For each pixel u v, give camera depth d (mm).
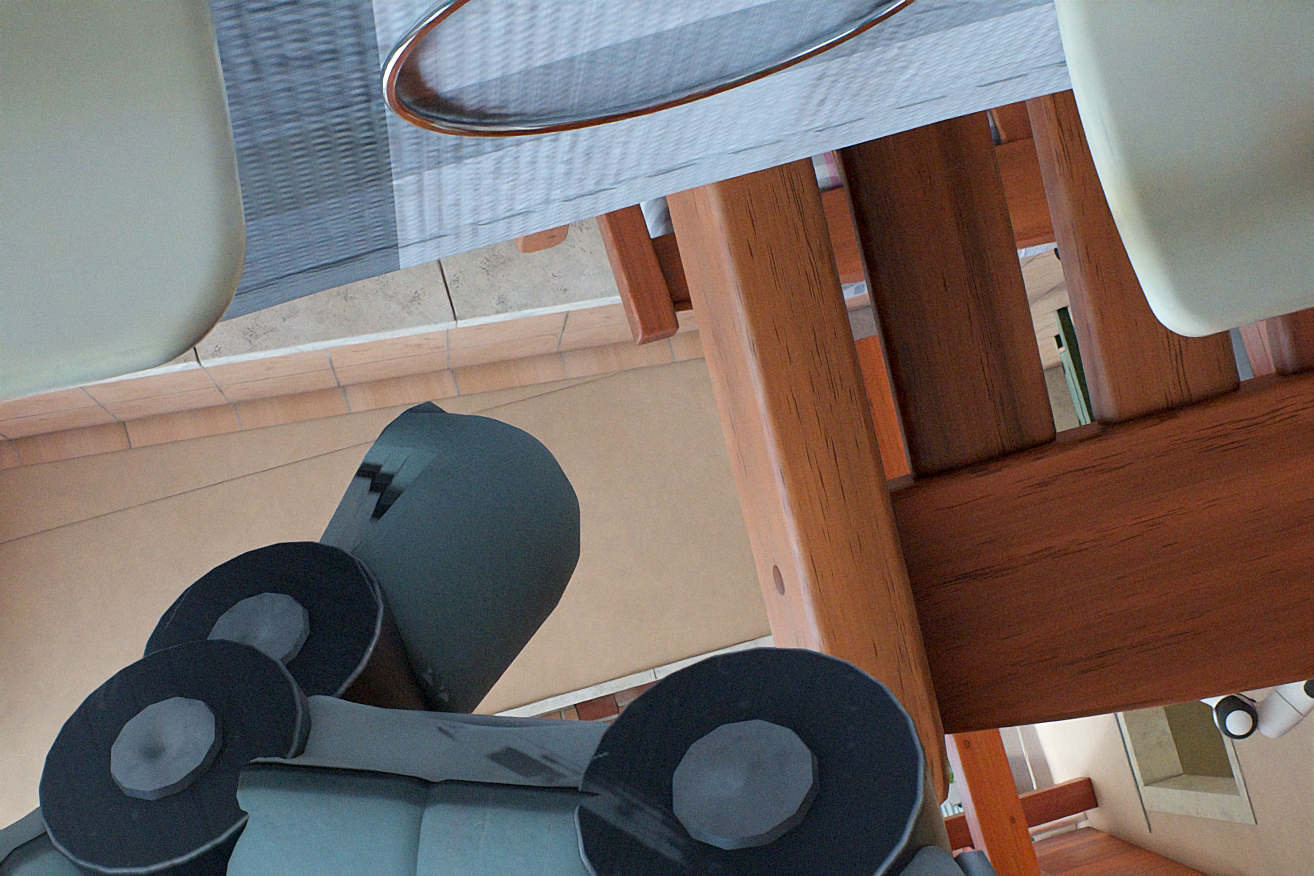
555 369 5764
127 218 64
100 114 64
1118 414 543
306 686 117
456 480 126
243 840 88
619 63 184
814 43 192
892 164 524
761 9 180
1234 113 177
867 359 5843
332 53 160
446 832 84
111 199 64
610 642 5731
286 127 175
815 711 81
